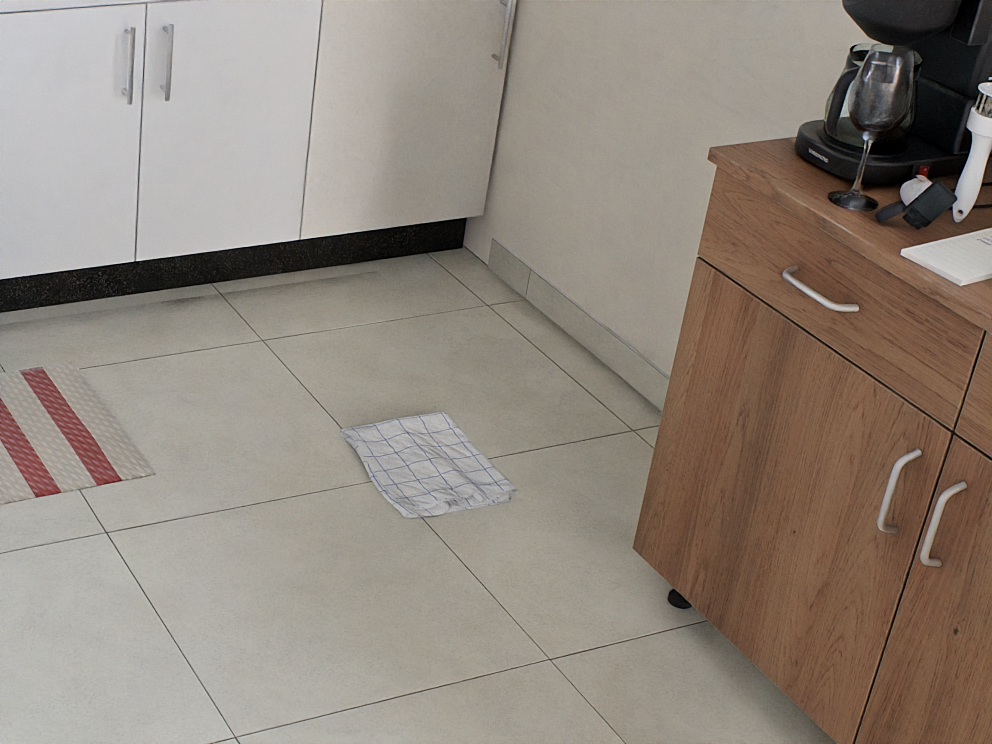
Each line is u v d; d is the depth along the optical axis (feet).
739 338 8.704
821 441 8.264
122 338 12.279
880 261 7.691
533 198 12.965
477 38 12.734
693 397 9.111
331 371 12.054
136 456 10.920
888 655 8.058
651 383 11.902
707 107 10.997
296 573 9.974
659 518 9.540
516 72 12.930
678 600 9.900
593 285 12.419
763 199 8.392
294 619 9.600
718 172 8.668
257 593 9.785
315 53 12.239
